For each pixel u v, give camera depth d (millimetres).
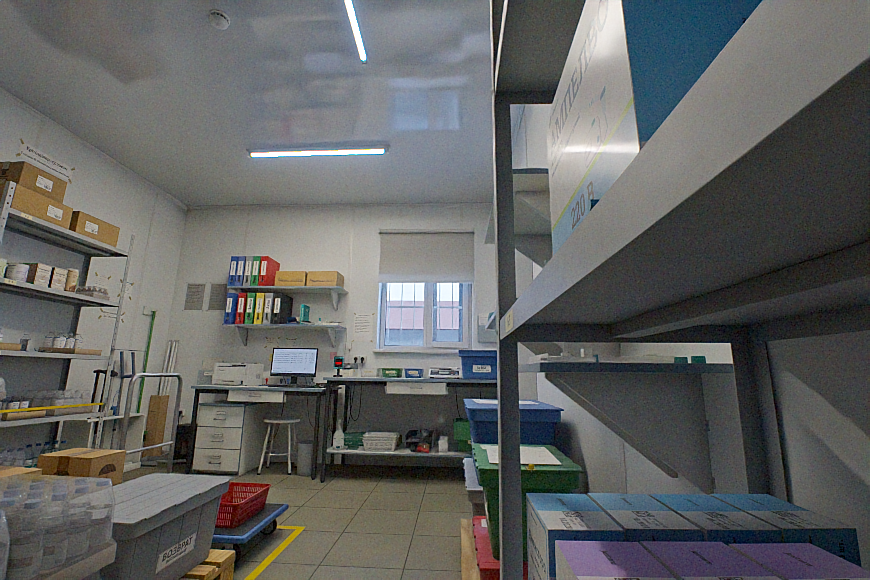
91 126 3030
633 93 216
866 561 425
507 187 682
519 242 1620
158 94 2675
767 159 143
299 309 4237
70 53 2306
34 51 2284
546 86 708
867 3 60
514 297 641
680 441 719
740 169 151
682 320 422
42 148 2895
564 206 367
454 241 4304
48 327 2957
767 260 269
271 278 4148
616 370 645
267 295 3984
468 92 2645
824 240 227
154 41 2231
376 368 3787
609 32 250
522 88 714
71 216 2777
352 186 4023
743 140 89
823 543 399
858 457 440
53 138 2977
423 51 2306
